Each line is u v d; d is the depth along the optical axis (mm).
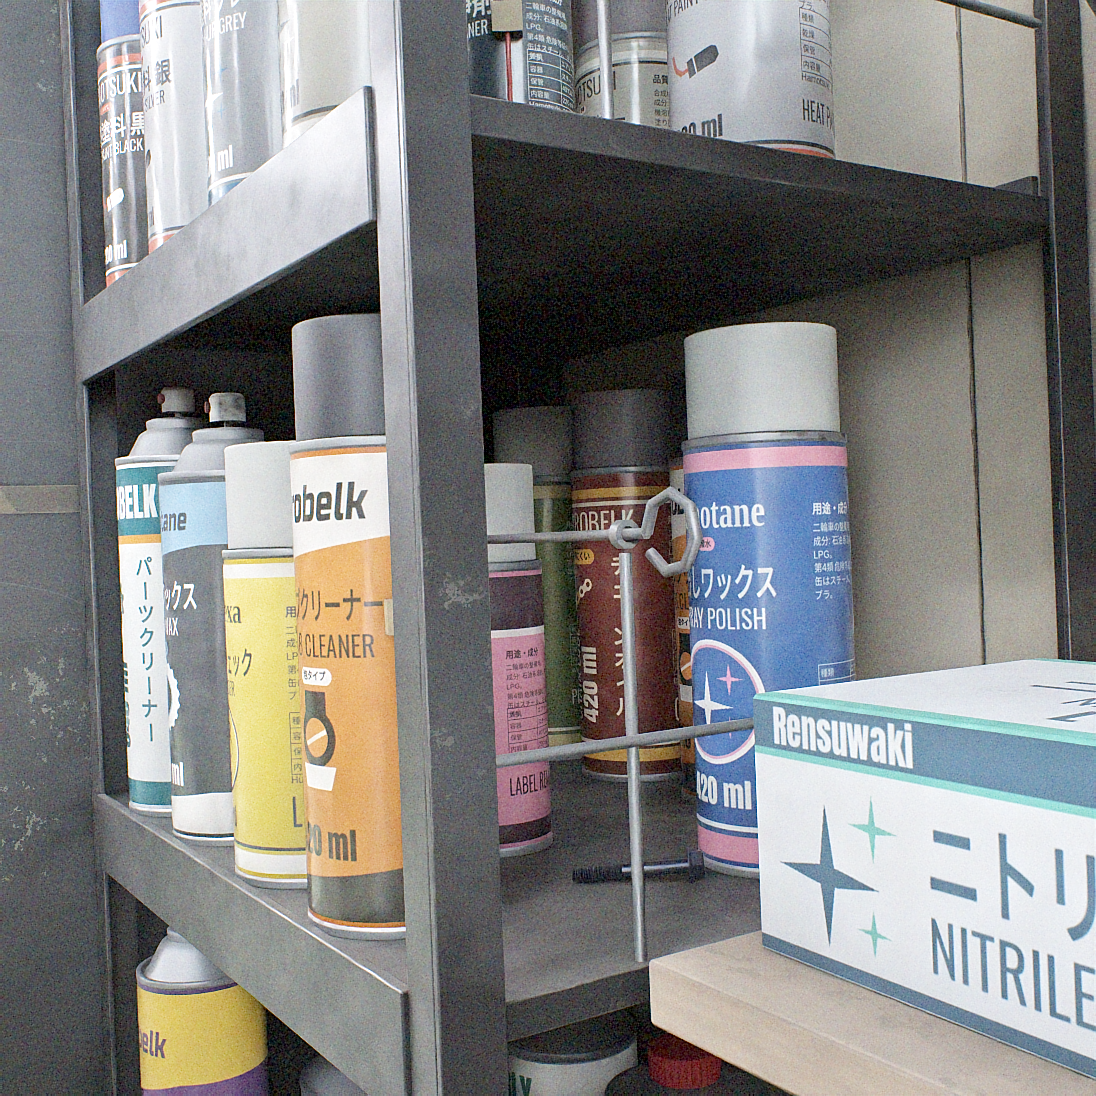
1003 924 272
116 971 705
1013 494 554
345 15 420
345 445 426
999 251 555
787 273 580
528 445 757
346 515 426
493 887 359
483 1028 357
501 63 493
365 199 366
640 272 565
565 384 856
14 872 701
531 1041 737
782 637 479
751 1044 303
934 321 590
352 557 426
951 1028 284
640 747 678
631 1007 817
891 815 299
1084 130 518
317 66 424
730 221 478
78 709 721
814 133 484
